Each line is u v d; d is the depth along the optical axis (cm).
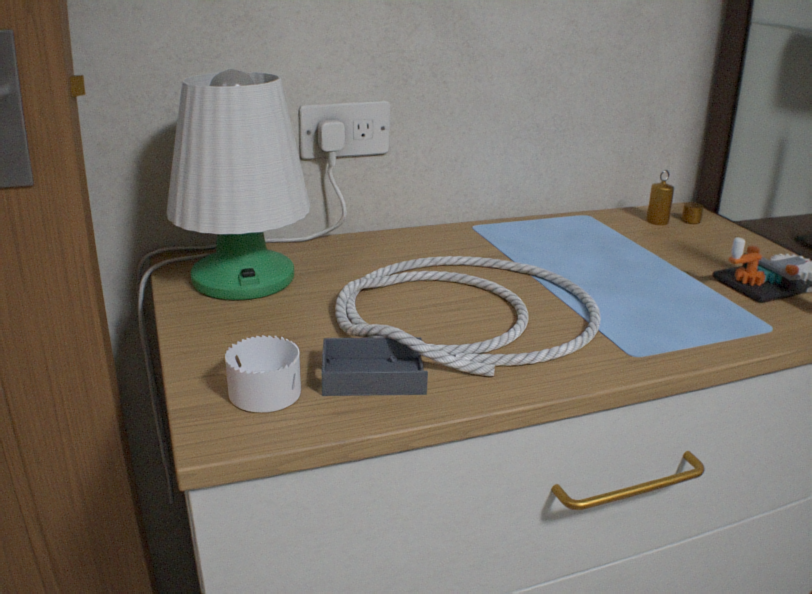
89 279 75.4
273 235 99.9
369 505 64.1
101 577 92.3
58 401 80.5
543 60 102.3
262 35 88.6
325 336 75.1
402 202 104.3
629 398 68.4
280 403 62.6
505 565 73.7
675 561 84.2
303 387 66.4
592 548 77.4
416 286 86.6
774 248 101.7
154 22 83.7
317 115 94.4
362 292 84.8
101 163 88.4
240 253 82.7
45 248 73.0
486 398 65.5
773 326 79.4
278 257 86.9
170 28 84.6
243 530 60.7
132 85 85.9
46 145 68.8
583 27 102.2
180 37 85.5
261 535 61.6
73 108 69.4
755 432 79.1
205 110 73.3
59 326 76.9
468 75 99.6
